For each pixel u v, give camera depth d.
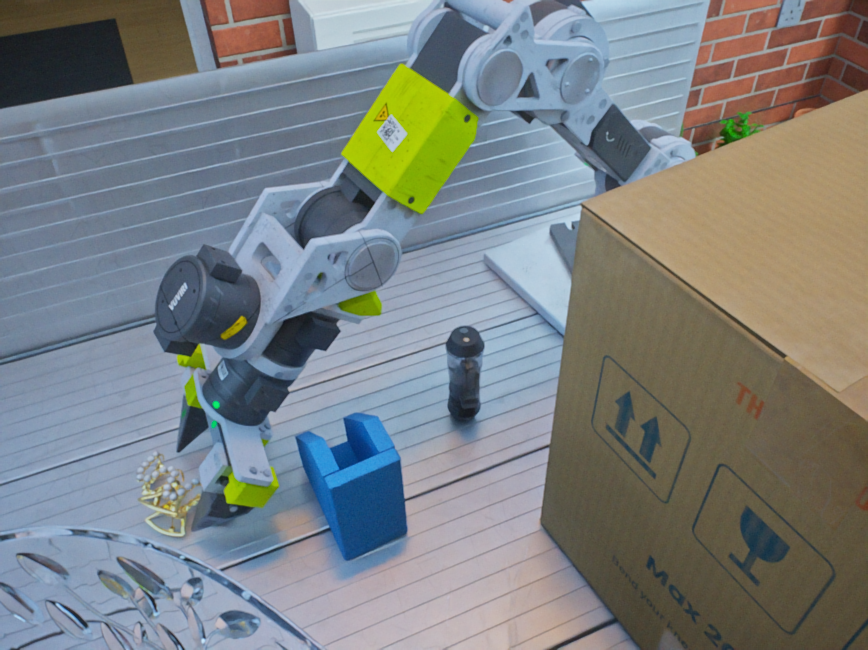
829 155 0.396
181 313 0.462
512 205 0.865
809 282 0.319
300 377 0.693
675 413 0.364
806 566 0.320
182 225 0.707
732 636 0.391
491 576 0.544
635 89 0.829
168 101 0.627
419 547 0.562
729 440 0.334
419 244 0.847
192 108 0.639
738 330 0.304
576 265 0.391
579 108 0.545
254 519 0.582
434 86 0.478
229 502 0.506
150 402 0.675
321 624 0.520
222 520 0.546
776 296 0.313
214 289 0.458
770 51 2.415
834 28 2.467
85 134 0.617
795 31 2.404
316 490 0.571
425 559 0.555
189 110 0.640
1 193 0.619
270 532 0.573
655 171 0.634
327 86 0.677
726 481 0.347
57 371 0.706
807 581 0.322
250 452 0.521
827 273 0.323
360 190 0.506
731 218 0.356
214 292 0.458
